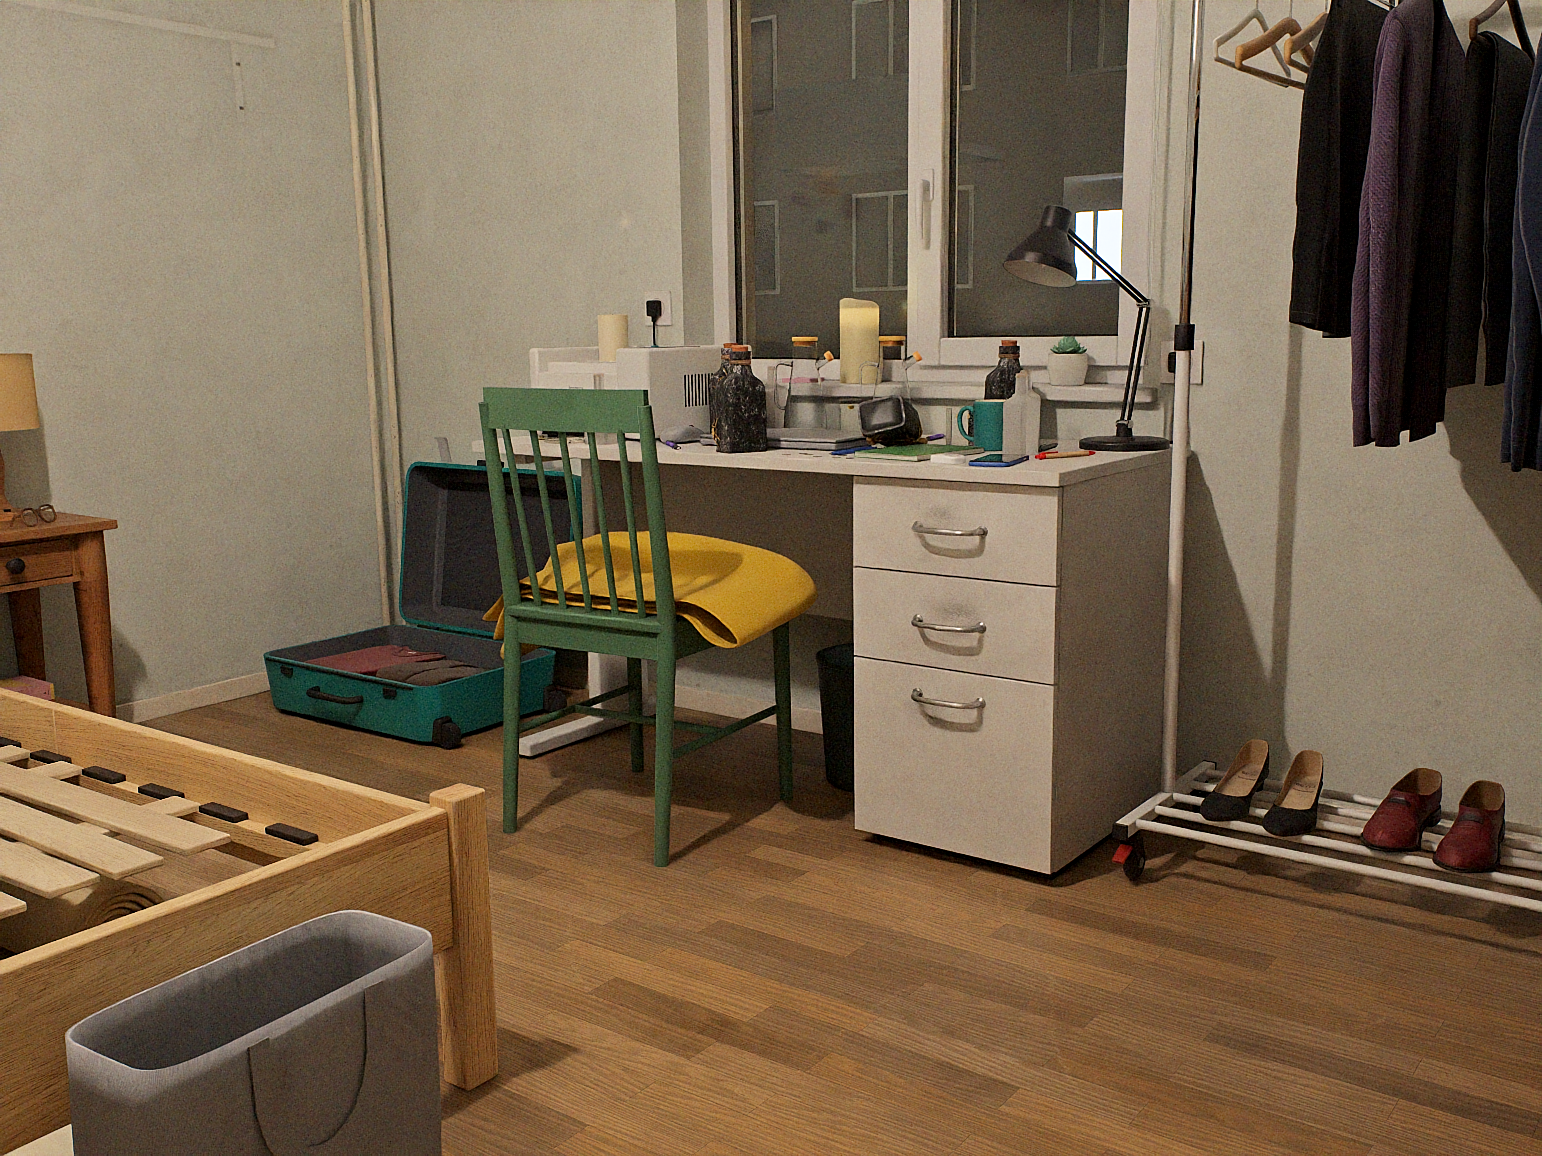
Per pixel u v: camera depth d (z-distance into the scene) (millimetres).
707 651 3693
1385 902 2459
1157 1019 2059
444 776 3214
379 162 4068
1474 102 2138
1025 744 2501
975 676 2540
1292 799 2556
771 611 2671
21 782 2269
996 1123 1799
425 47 3974
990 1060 1950
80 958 1455
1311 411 2710
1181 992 2140
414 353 4193
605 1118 1823
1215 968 2217
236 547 3895
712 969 2234
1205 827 2825
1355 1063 1936
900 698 2642
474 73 3878
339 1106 1473
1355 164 2310
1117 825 2500
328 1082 1458
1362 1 2254
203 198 3728
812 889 2541
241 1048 1366
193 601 3808
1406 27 2075
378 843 1744
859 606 2666
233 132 3779
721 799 3028
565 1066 1951
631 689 3160
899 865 2647
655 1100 1862
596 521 3434
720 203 3603
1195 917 2404
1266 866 2623
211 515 3827
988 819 2569
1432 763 2677
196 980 1512
